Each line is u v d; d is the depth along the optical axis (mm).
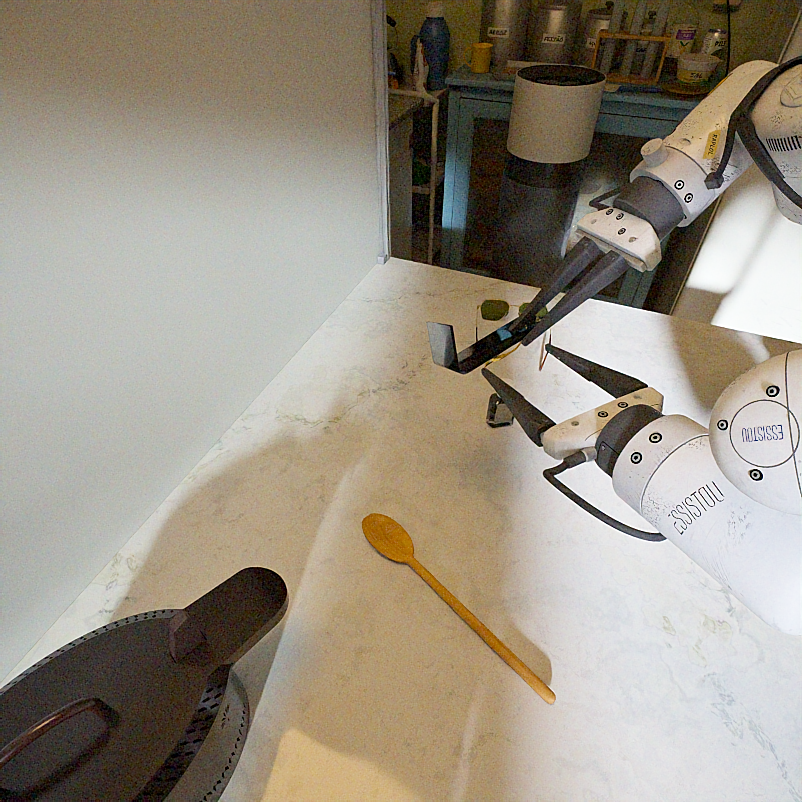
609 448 377
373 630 587
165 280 609
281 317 863
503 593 617
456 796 478
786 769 491
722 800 475
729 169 464
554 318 518
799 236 1353
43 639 582
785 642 574
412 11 1978
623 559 647
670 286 1838
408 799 477
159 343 627
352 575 634
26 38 409
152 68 518
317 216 881
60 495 555
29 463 511
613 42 1684
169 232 595
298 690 543
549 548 658
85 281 514
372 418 823
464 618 584
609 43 1684
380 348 950
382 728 518
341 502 710
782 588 265
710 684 544
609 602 608
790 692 539
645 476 340
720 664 558
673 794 478
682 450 330
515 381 883
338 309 1039
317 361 924
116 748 393
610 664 559
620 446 369
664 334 974
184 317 654
